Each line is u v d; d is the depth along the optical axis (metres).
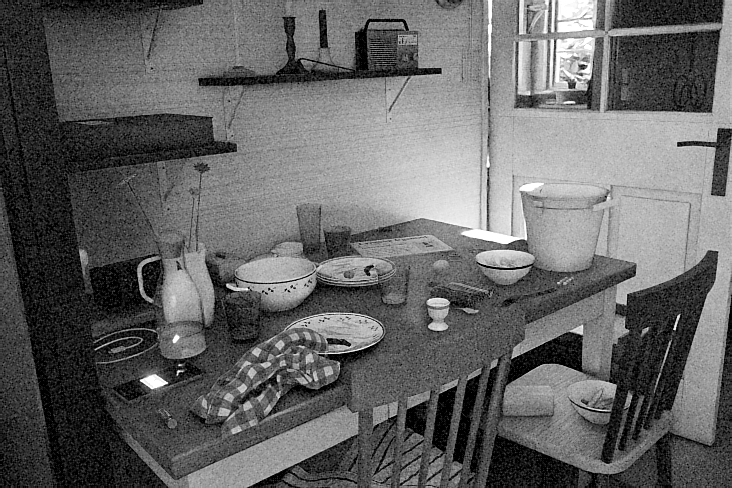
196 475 1.037
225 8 1.781
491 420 1.281
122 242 1.713
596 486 1.435
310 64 1.988
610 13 2.156
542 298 1.544
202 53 1.762
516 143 2.494
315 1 1.960
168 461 0.974
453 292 1.532
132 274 1.528
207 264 1.738
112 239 1.695
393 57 2.053
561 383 1.767
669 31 2.043
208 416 1.045
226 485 1.081
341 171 2.138
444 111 2.395
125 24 1.621
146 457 1.178
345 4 2.032
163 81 1.707
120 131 1.403
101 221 1.669
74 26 1.547
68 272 1.078
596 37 2.216
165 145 1.472
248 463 1.102
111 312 1.499
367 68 2.004
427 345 1.067
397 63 2.061
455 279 1.700
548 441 1.503
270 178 1.969
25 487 1.496
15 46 0.971
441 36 2.319
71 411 1.122
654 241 2.219
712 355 2.162
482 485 1.334
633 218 2.252
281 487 1.338
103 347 1.360
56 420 1.116
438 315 1.371
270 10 1.870
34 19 0.981
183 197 1.800
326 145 2.081
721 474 2.096
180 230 1.812
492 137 2.561
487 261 1.714
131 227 1.722
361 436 1.049
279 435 1.135
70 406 1.119
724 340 2.143
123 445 1.817
